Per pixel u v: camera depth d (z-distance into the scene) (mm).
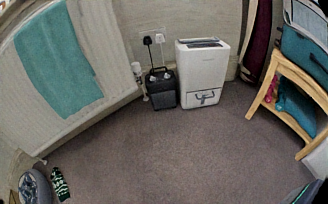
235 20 503
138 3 459
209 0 439
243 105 626
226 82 810
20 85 234
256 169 340
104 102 566
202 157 470
